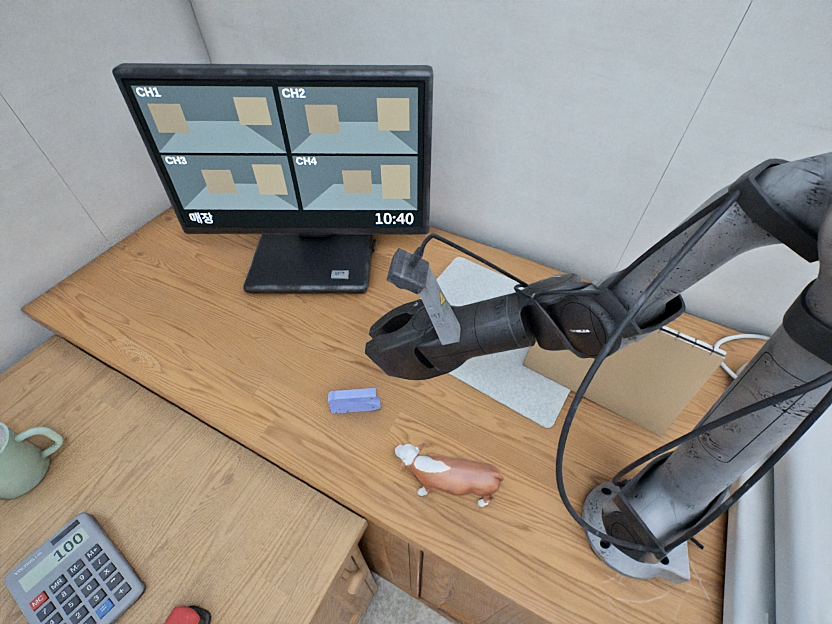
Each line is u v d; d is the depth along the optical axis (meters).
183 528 0.585
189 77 0.586
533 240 0.813
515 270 0.809
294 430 0.602
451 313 0.475
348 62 0.740
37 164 0.691
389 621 1.109
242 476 0.630
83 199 0.770
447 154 0.772
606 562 0.495
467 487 0.494
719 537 0.519
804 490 0.470
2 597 0.535
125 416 0.689
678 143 0.586
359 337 0.706
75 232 0.778
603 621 0.465
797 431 0.245
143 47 0.767
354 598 0.897
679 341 0.530
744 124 0.537
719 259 0.283
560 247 0.795
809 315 0.233
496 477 0.494
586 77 0.584
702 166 0.592
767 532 0.490
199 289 0.773
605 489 0.544
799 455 0.495
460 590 0.782
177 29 0.808
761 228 0.256
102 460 0.644
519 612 0.664
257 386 0.647
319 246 0.816
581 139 0.643
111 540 0.572
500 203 0.791
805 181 0.235
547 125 0.653
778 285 0.654
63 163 0.722
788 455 0.504
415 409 0.624
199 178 0.687
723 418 0.272
